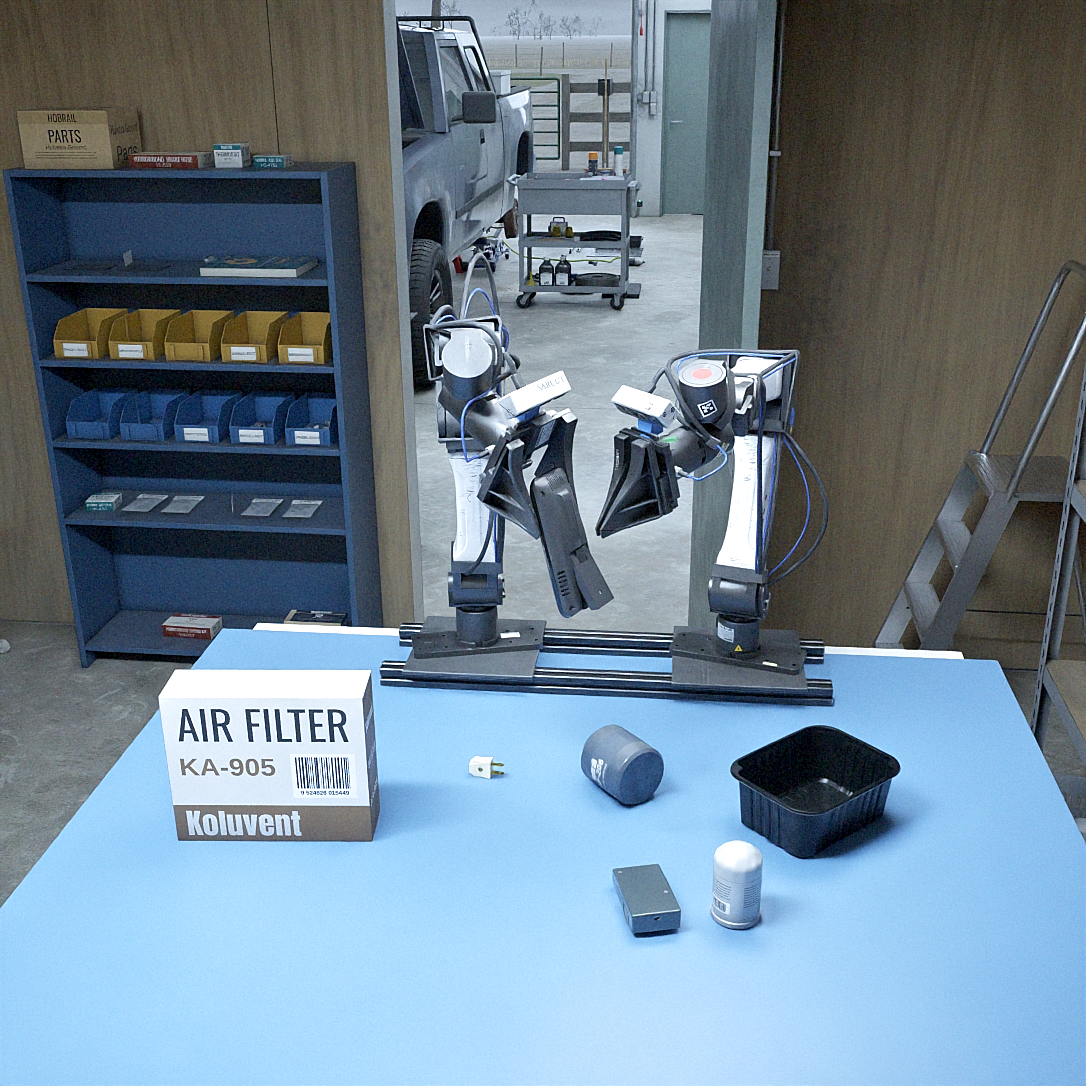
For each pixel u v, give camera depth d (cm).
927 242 347.3
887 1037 125.2
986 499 371.9
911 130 337.3
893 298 354.0
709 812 161.6
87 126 338.9
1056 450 364.0
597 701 188.8
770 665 189.0
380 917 142.9
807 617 392.7
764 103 253.8
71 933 140.8
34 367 363.3
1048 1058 122.5
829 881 148.3
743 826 158.7
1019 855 152.7
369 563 391.2
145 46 353.9
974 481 343.7
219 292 376.0
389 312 373.4
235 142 348.3
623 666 199.1
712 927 140.8
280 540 403.8
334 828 155.6
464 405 149.4
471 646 194.8
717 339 316.4
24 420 401.1
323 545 402.6
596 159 907.0
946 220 344.6
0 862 305.2
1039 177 337.7
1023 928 140.3
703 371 153.0
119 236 373.5
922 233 346.6
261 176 335.0
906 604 361.6
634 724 182.4
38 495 410.3
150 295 379.0
